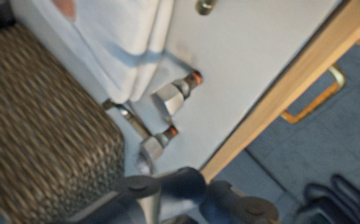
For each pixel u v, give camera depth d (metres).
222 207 0.110
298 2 0.175
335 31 0.168
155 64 0.312
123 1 0.241
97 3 0.275
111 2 0.254
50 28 0.513
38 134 0.516
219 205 0.111
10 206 0.454
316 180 1.819
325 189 1.770
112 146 0.561
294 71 0.203
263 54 0.215
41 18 0.517
